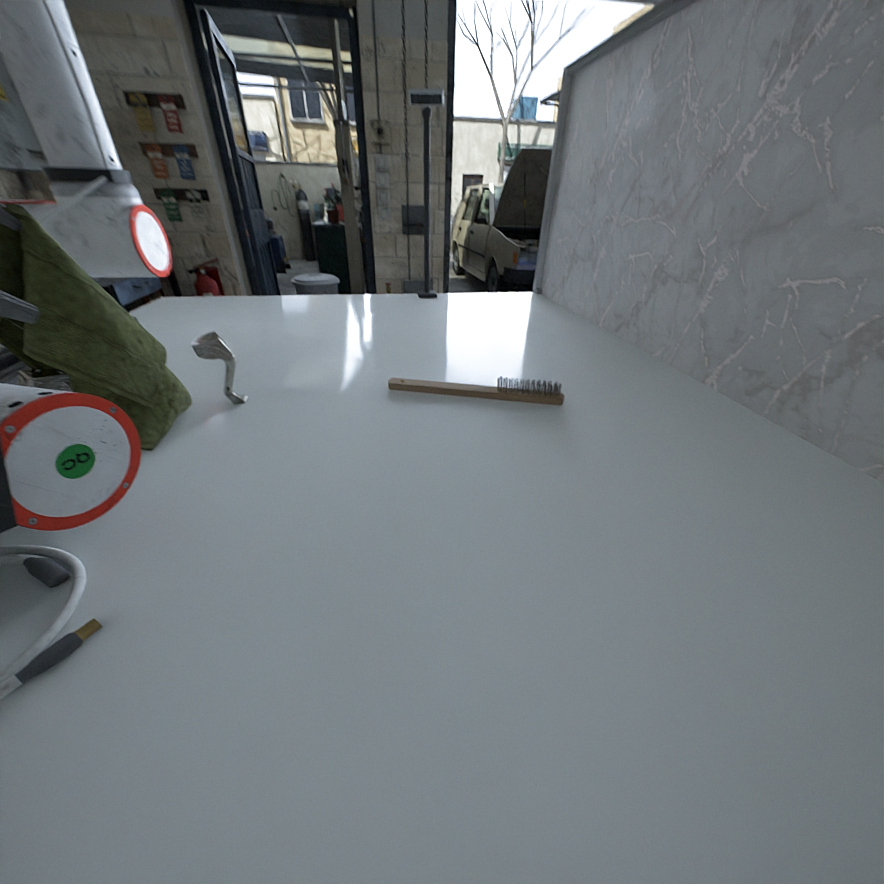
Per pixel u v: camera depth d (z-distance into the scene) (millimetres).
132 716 231
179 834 189
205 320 969
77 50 550
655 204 768
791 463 474
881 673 261
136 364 441
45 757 214
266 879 177
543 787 207
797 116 506
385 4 1982
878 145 428
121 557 333
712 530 374
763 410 578
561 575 325
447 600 303
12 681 237
